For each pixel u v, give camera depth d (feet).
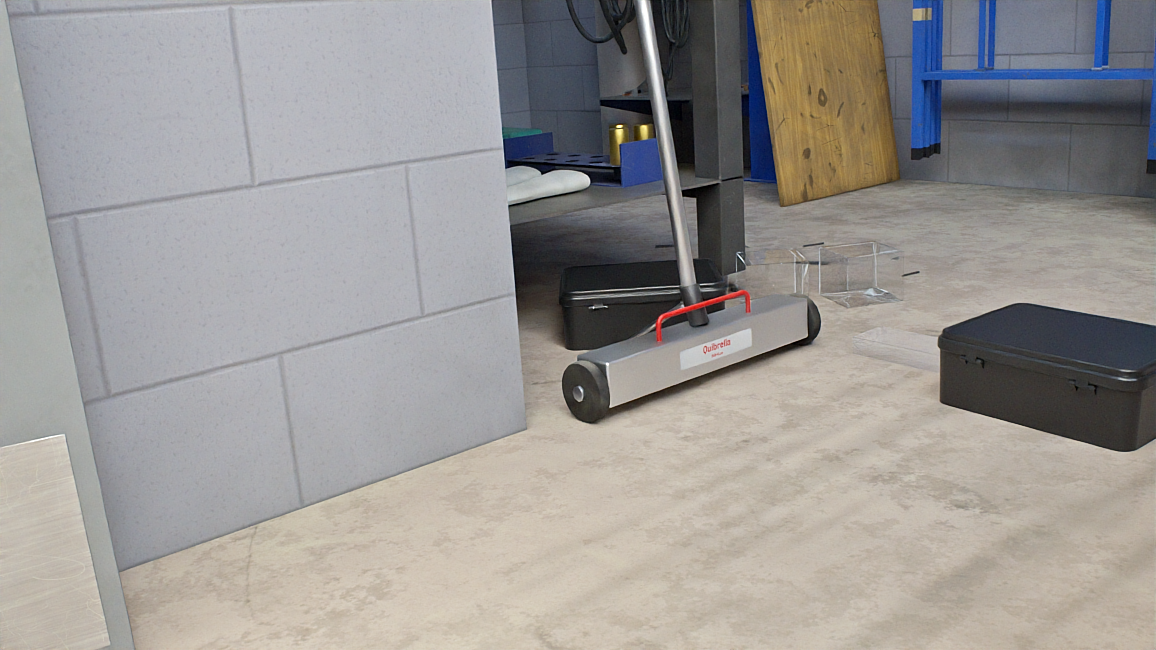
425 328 4.515
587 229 9.857
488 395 4.792
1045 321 4.908
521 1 15.941
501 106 16.032
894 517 3.857
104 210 3.591
